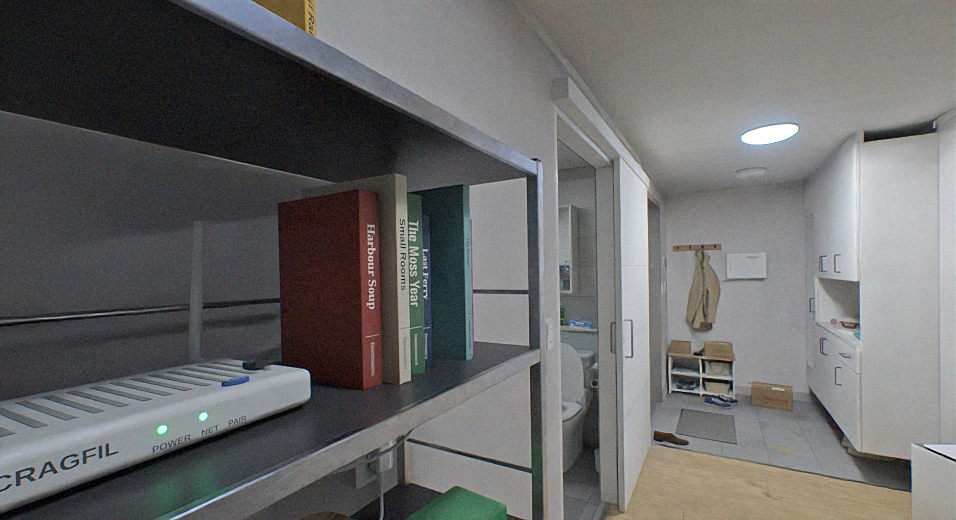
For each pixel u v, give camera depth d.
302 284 0.451
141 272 0.432
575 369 2.962
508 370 0.508
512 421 1.200
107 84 0.296
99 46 0.247
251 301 0.507
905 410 2.497
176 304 0.439
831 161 3.145
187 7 0.208
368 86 0.308
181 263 0.465
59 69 0.273
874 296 2.558
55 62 0.264
